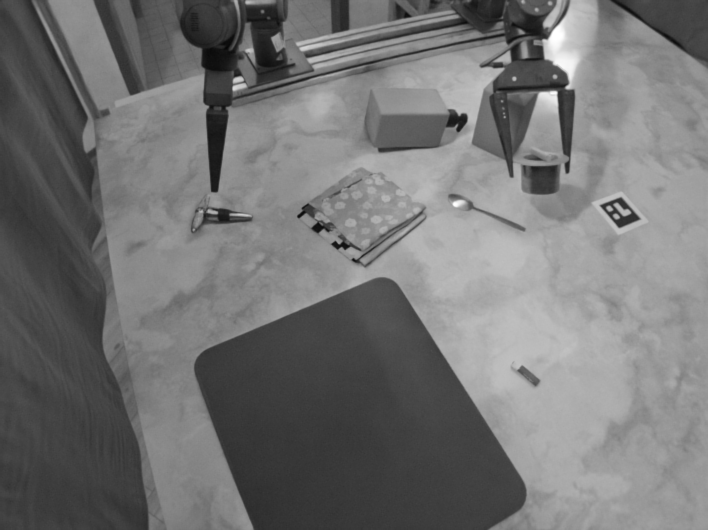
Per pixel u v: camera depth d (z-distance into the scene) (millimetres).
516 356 646
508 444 578
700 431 574
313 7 2806
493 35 1081
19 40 614
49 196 617
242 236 767
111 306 1631
